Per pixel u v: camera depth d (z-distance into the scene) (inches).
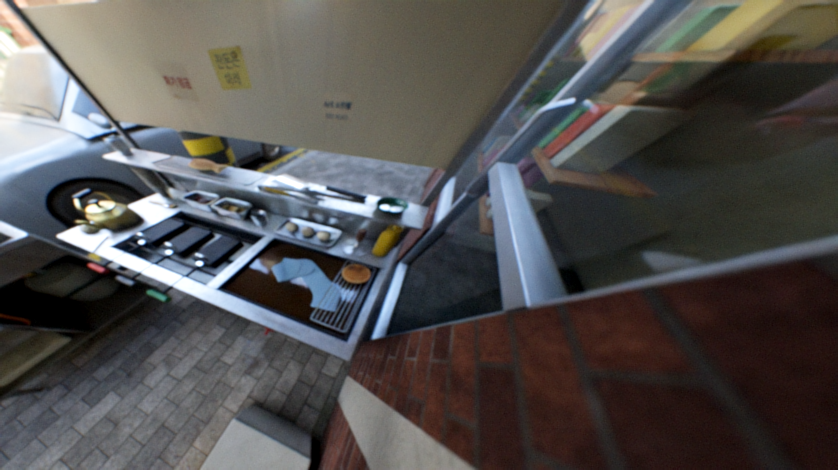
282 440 28.34
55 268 39.28
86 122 54.93
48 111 56.10
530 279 13.50
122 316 50.07
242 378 40.77
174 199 37.20
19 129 57.08
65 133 54.82
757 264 4.76
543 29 9.64
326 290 23.40
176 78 19.05
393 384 19.39
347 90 14.76
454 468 9.20
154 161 28.31
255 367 42.24
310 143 19.70
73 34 19.14
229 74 16.91
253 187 23.07
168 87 20.24
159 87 20.67
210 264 24.98
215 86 18.31
